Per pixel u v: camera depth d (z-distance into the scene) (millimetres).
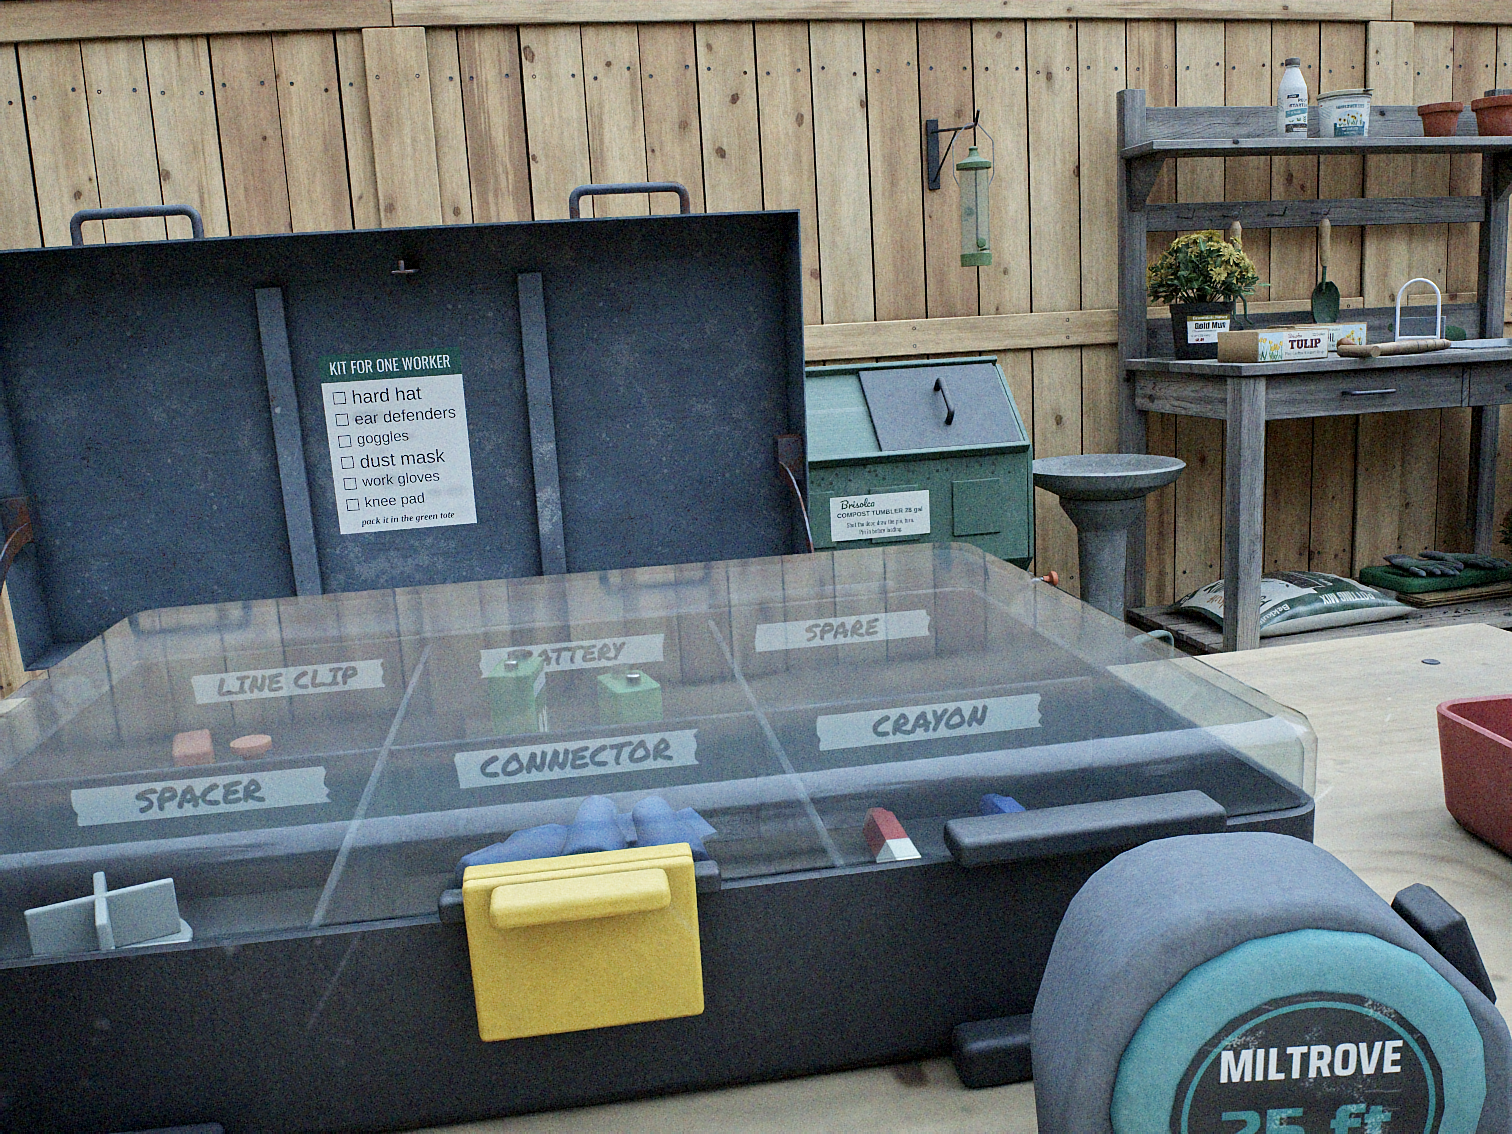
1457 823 400
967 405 2475
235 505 1961
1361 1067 201
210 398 1913
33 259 1778
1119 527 2861
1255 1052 201
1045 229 3164
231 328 1894
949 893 280
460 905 256
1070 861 284
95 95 2695
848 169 3043
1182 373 2938
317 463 1970
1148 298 3251
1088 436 3292
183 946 256
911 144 3061
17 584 1837
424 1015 267
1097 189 3171
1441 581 3167
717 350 2048
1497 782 368
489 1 2800
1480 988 211
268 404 1933
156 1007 257
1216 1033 201
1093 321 3217
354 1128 270
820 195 3041
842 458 2358
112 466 1910
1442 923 210
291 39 2751
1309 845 226
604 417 2040
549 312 1980
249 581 1996
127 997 256
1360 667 574
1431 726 491
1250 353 2691
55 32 2641
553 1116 278
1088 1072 207
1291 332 2690
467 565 2058
